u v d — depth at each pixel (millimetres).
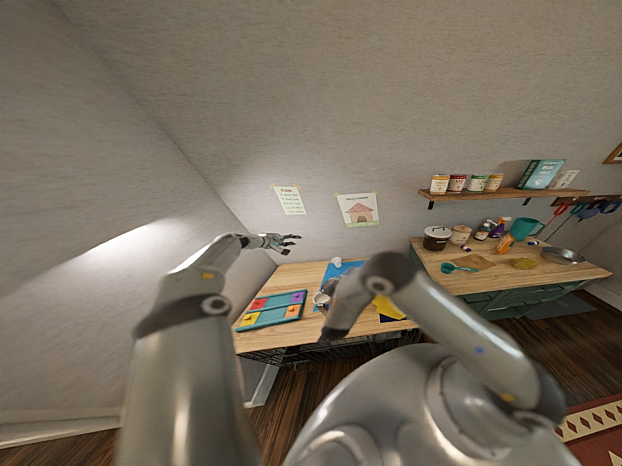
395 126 638
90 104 405
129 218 449
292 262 1119
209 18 414
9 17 319
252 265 886
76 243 364
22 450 708
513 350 210
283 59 478
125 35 414
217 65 469
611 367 987
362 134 641
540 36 519
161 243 512
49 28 361
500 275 742
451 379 303
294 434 748
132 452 138
